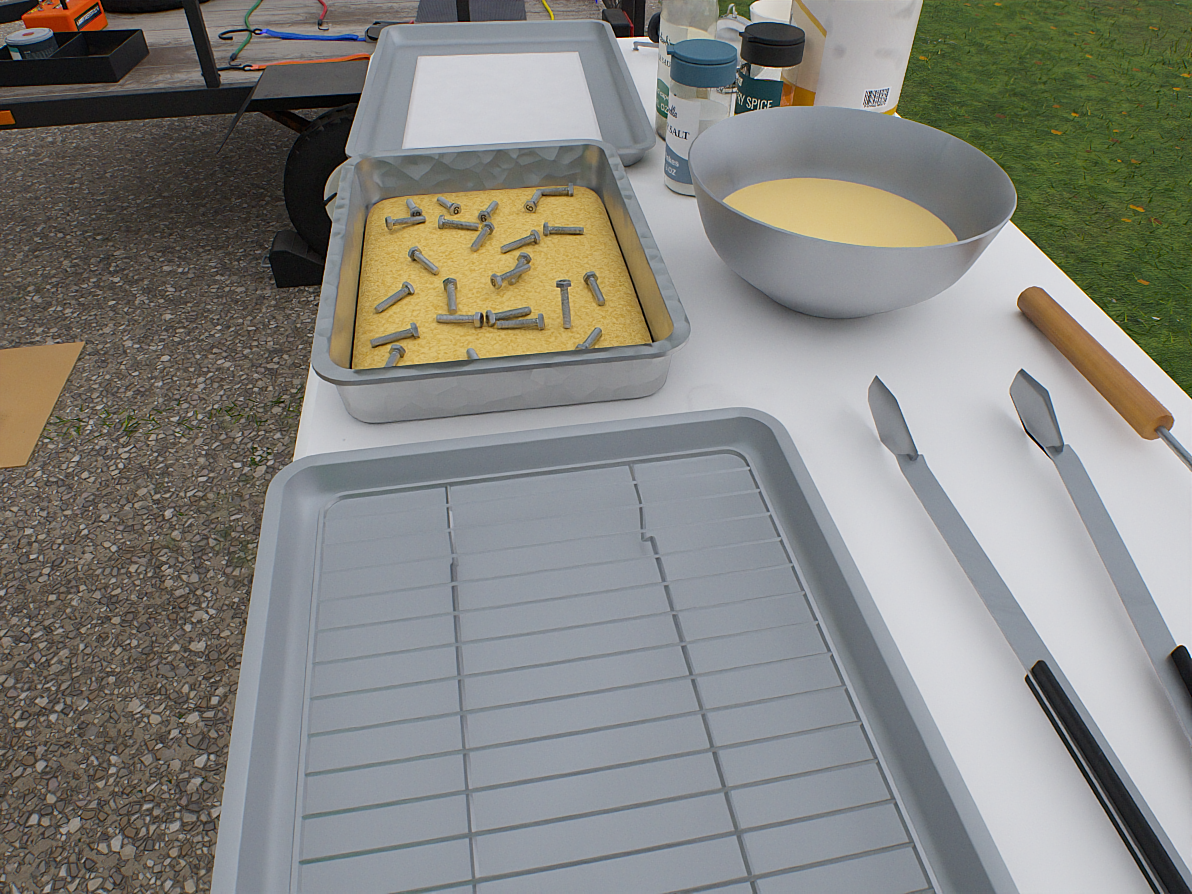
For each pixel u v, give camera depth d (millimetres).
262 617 371
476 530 441
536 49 1019
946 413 522
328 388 530
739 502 459
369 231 652
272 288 1952
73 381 1686
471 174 702
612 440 471
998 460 491
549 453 467
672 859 318
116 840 1015
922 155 633
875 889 310
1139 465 490
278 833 320
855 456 492
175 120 2705
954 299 620
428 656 383
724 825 328
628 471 475
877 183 661
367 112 816
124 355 1753
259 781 324
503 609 404
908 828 304
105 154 2508
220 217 2209
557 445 466
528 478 468
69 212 2228
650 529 411
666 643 391
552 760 347
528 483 467
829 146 662
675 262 651
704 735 357
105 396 1652
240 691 344
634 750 351
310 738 328
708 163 617
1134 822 315
